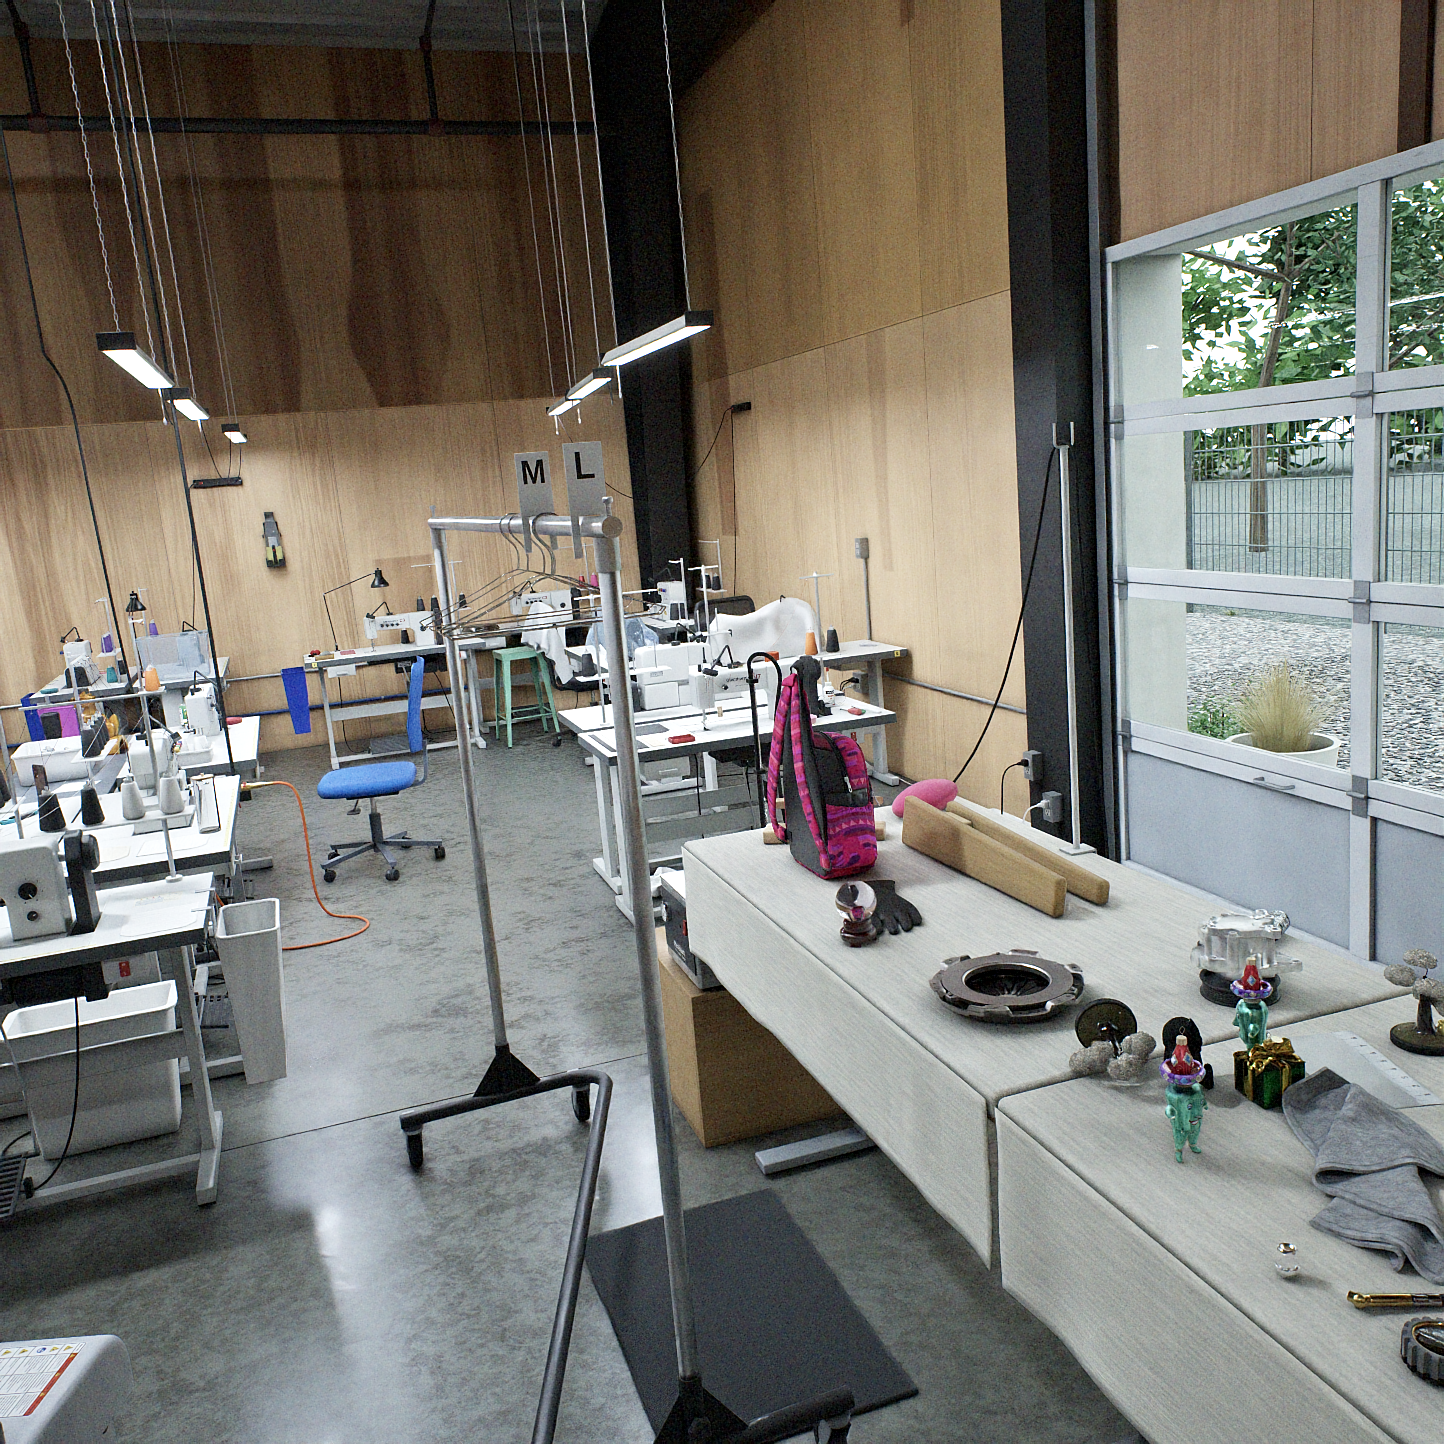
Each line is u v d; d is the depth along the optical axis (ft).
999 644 19.999
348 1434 8.265
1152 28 14.924
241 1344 9.246
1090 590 16.863
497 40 31.000
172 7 28.000
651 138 30.106
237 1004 11.164
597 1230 10.235
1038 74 15.712
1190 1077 5.261
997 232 18.484
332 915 18.378
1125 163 15.671
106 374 29.355
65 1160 12.152
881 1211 10.162
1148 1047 5.998
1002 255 18.442
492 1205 10.724
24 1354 7.448
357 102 30.180
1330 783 13.632
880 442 22.911
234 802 15.113
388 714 32.523
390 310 31.091
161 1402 8.728
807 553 26.820
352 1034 14.416
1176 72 14.649
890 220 21.439
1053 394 16.308
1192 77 14.422
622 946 16.403
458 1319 9.296
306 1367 8.936
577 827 22.298
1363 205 12.248
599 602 33.847
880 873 9.452
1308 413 13.215
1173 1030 5.937
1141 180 15.440
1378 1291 4.512
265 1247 10.420
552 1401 7.613
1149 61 15.042
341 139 30.187
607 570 6.196
